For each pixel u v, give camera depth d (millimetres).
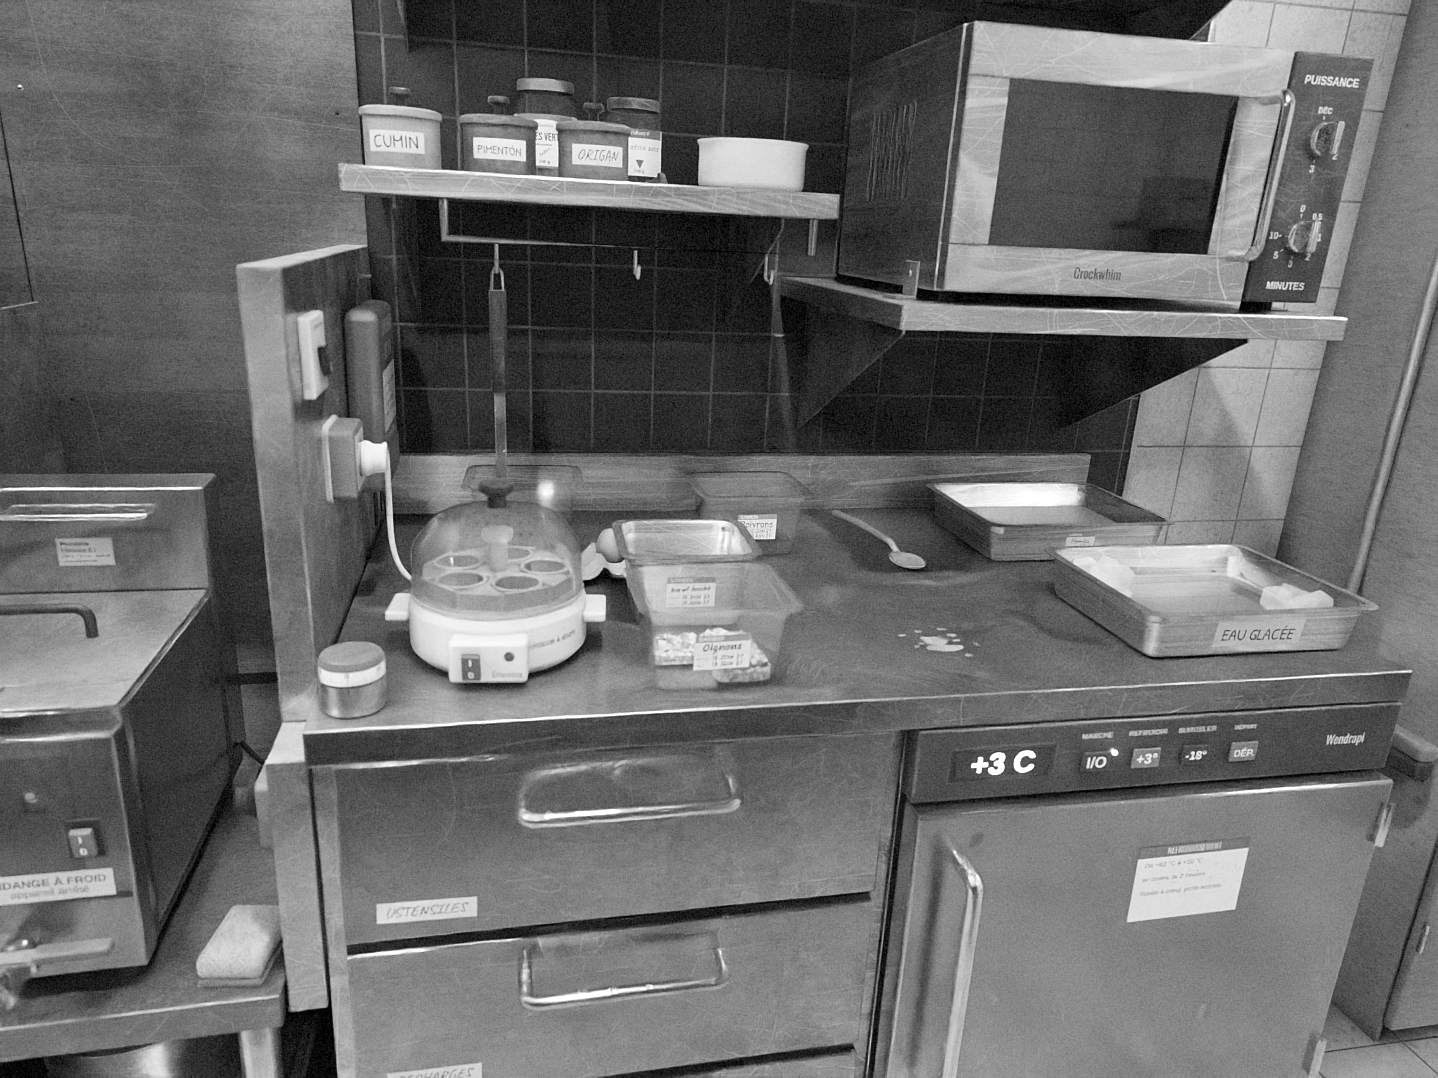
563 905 1068
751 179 1219
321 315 1028
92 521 1195
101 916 983
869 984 1222
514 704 1009
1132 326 1216
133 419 1504
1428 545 1704
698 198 1195
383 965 1044
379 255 1509
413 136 1133
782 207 1220
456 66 1452
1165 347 1546
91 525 1196
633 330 1624
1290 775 1227
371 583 1314
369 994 1052
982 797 1129
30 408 1397
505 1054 1113
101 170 1397
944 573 1468
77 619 1137
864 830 1121
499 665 1021
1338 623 1234
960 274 1151
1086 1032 1254
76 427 1492
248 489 1571
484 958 1068
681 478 1696
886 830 1154
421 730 960
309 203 1463
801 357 1697
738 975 1148
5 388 1330
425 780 988
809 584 1393
